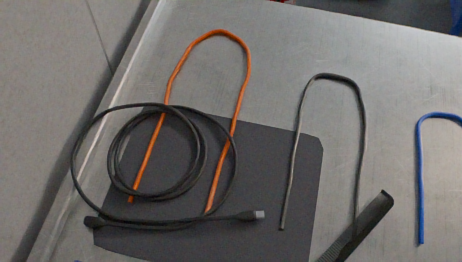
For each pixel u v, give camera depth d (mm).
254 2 698
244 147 549
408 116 586
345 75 621
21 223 470
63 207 483
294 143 551
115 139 547
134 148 544
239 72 618
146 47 639
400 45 657
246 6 692
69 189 494
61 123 519
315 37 660
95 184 518
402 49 653
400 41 662
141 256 472
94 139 532
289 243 485
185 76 611
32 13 422
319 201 515
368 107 592
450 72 632
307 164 539
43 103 473
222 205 507
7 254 453
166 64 622
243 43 640
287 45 649
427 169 543
